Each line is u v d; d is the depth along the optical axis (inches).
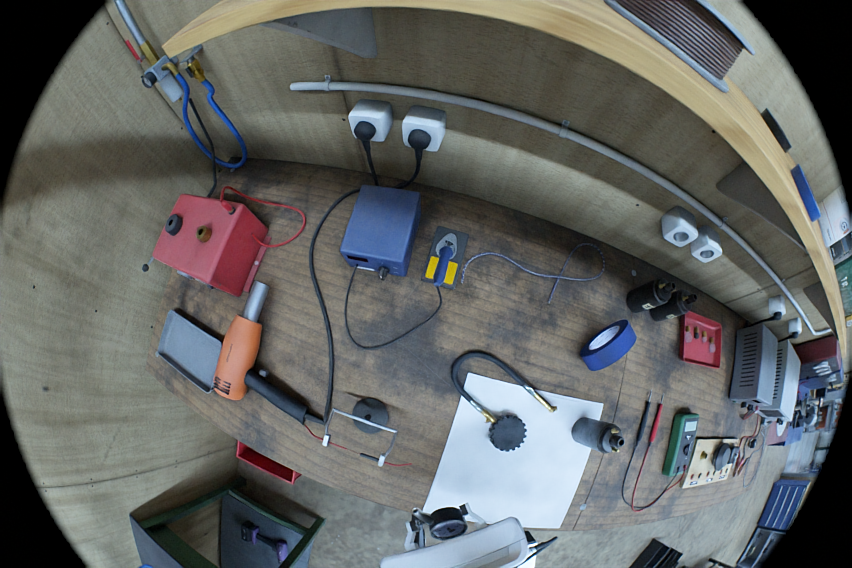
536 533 45.71
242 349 18.90
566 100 12.42
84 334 13.64
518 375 20.37
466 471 19.22
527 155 18.08
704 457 16.78
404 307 22.49
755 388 14.91
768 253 11.55
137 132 14.76
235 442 48.15
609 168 15.83
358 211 20.42
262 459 47.95
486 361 21.46
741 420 18.33
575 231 24.27
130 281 20.34
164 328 20.94
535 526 17.66
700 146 9.72
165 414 27.78
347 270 23.24
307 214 24.60
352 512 47.67
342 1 4.00
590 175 17.32
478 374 21.22
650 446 19.03
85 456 10.44
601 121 12.64
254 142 24.01
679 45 2.94
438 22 9.99
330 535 45.79
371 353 21.61
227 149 25.83
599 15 3.21
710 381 20.22
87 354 14.02
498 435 18.82
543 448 19.55
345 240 19.84
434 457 19.63
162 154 19.71
